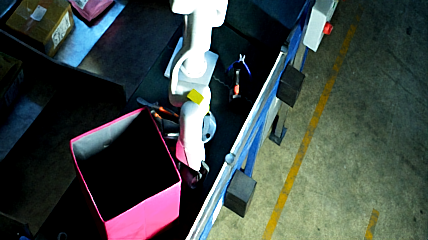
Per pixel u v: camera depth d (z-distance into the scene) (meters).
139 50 2.241
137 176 1.931
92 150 1.729
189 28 1.665
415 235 3.274
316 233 3.021
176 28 2.297
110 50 2.267
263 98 2.187
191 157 1.792
